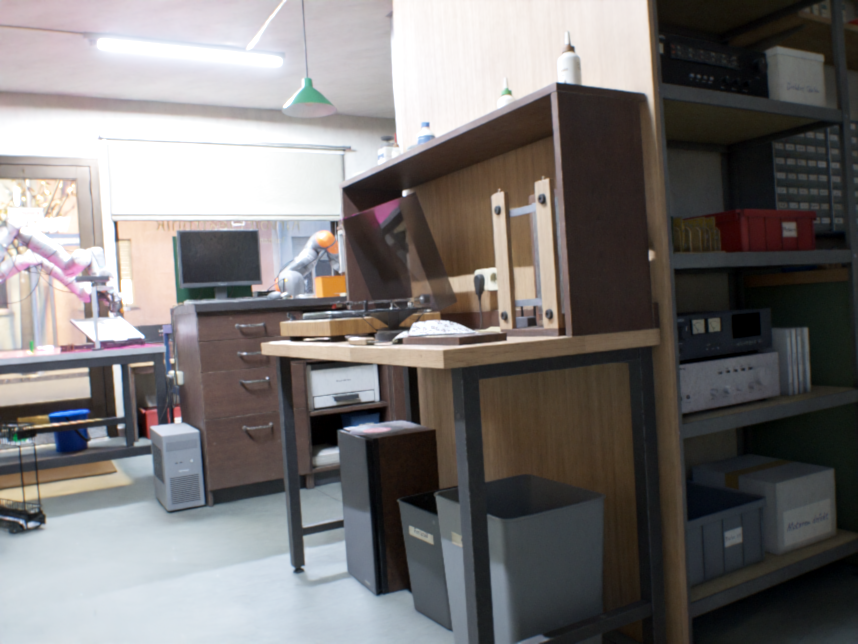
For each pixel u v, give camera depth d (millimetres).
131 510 3419
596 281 1585
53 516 3383
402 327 1955
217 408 3400
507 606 1567
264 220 6357
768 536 2011
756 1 2138
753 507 1926
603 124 1602
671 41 1785
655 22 1682
